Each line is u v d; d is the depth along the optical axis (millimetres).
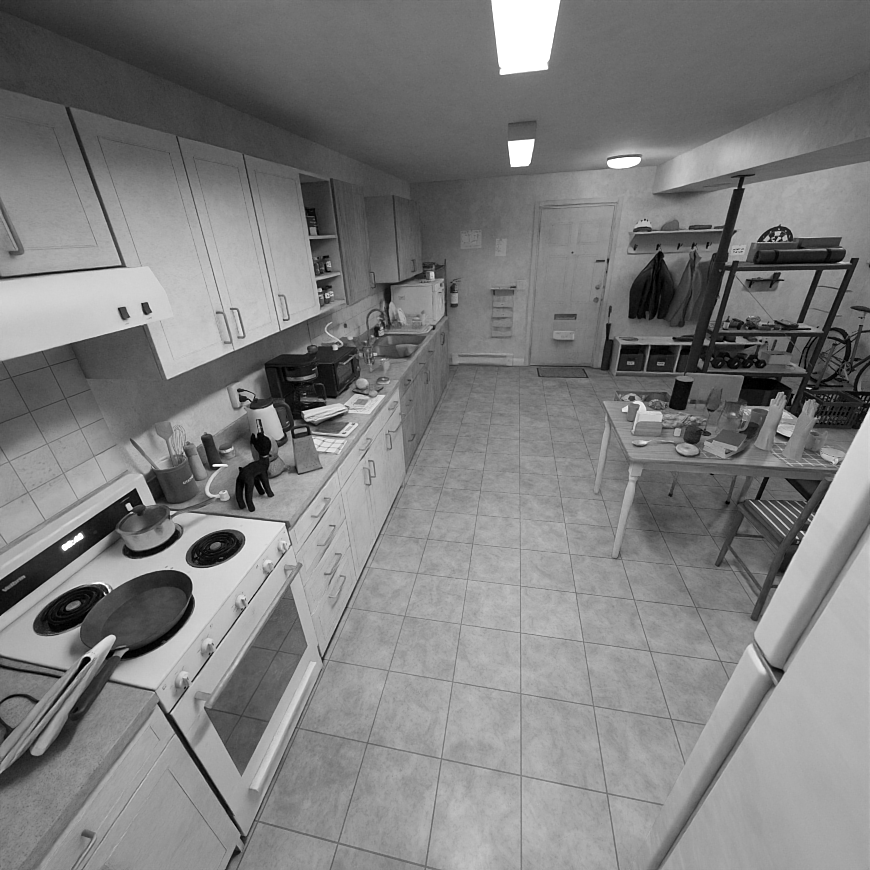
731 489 2796
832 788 457
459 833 1341
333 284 2568
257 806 1373
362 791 1456
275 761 1475
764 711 582
